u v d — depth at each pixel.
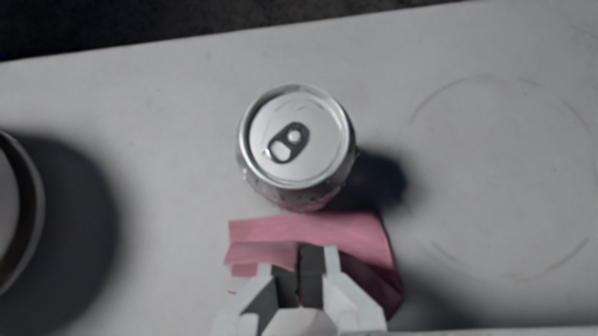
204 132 0.300
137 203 0.291
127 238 0.286
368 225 0.277
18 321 0.276
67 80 0.310
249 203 0.289
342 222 0.283
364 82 0.305
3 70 0.313
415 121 0.299
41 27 1.137
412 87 0.304
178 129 0.301
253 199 0.290
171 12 1.138
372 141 0.296
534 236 0.281
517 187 0.288
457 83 0.304
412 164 0.292
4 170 0.241
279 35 0.314
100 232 0.287
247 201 0.289
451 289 0.275
